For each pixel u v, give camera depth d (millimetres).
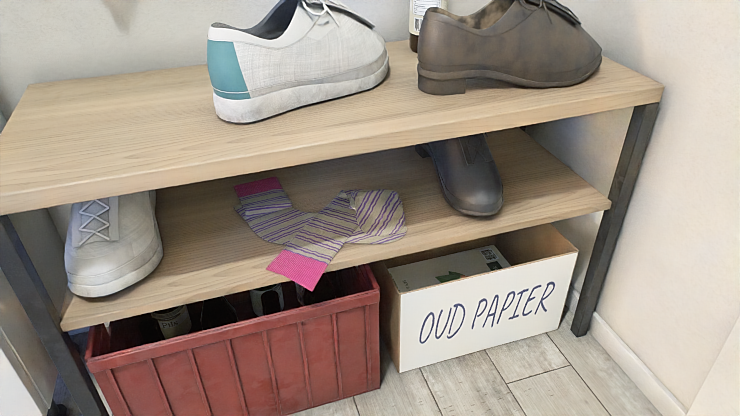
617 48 820
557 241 963
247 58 614
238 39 604
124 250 673
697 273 757
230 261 736
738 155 664
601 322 975
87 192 557
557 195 853
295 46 643
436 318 893
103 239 663
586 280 937
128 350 704
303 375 838
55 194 549
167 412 785
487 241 1190
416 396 906
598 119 890
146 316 1037
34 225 827
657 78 759
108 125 657
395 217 799
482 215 787
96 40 780
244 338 755
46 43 764
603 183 909
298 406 877
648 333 876
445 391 913
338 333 810
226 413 831
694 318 779
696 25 685
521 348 986
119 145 613
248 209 804
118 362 702
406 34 919
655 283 838
